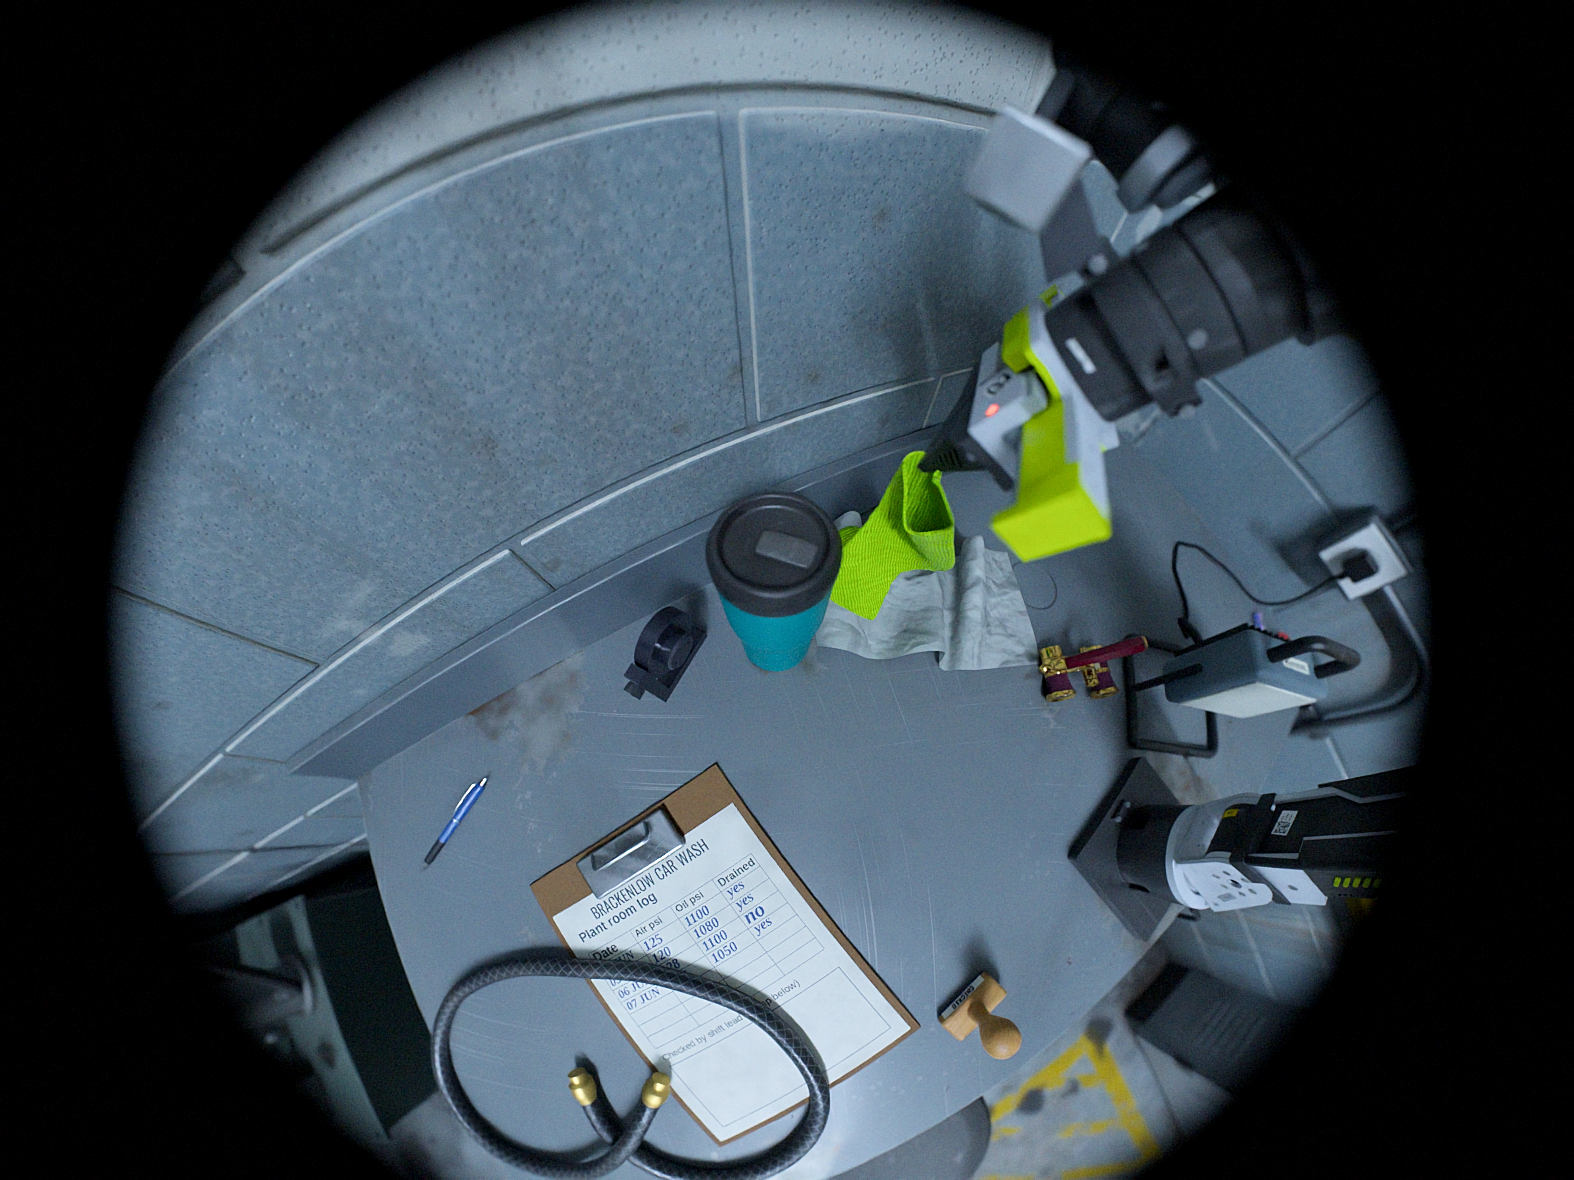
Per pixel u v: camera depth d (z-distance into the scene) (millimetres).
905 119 106
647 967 254
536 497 224
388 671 261
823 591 211
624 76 66
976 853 297
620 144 88
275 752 231
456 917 275
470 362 135
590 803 323
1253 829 151
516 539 246
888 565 309
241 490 100
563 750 341
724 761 336
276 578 142
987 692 352
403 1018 419
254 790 242
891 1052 232
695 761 337
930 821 310
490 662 308
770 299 183
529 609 297
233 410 77
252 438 90
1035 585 394
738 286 172
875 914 283
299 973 315
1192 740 317
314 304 75
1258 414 310
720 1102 213
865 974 260
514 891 289
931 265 196
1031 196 57
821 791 325
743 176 119
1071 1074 688
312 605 171
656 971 251
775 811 319
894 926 278
